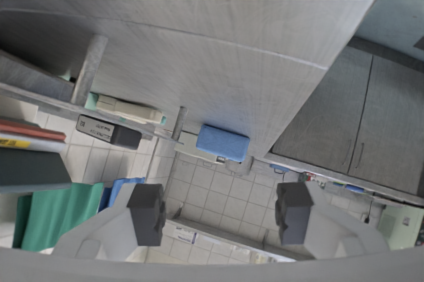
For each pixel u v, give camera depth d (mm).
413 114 1532
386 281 52
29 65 386
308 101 1632
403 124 1537
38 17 203
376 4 1283
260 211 2218
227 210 2254
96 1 152
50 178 480
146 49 225
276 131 460
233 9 125
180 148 1275
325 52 137
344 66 1617
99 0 150
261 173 2221
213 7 128
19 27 246
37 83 414
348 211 2120
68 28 217
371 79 1587
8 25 247
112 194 1188
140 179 1464
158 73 300
